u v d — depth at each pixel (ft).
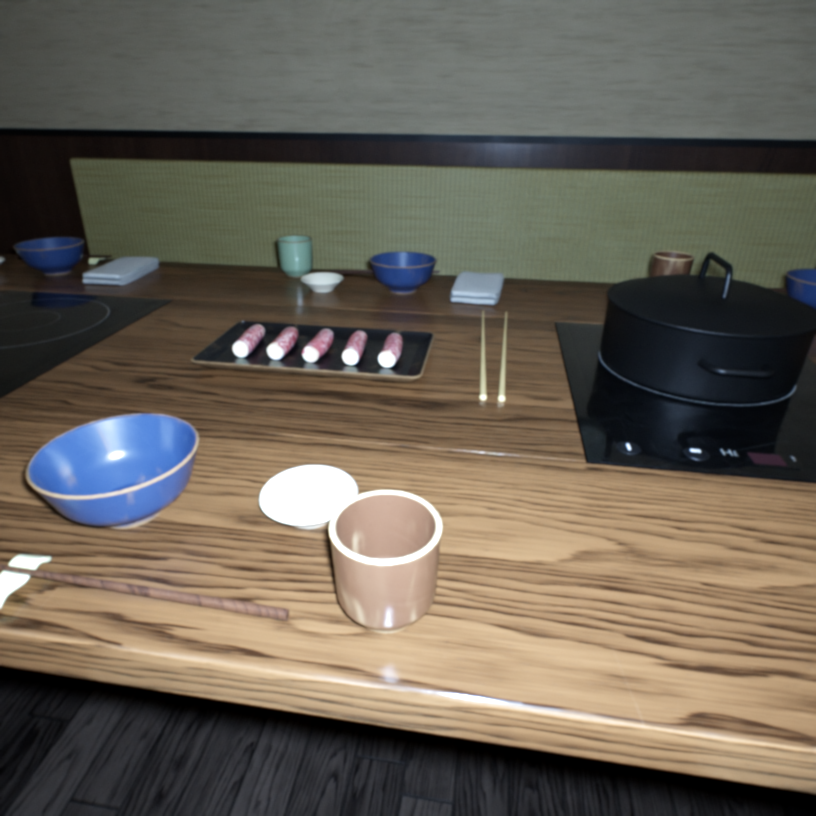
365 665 1.126
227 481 1.679
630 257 5.269
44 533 1.468
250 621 1.221
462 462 1.779
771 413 2.086
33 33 5.335
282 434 1.927
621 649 1.164
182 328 2.843
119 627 1.204
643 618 1.236
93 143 5.731
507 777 3.140
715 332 2.024
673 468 1.760
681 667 1.128
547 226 5.270
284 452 1.823
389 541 1.297
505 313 3.070
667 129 4.902
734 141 4.866
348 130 5.303
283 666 1.123
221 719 3.422
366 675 1.106
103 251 6.064
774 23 4.456
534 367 2.444
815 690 1.085
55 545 1.428
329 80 5.132
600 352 2.531
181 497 1.608
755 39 4.521
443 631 1.201
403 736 3.339
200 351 2.438
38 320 2.932
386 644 1.171
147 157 5.712
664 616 1.242
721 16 4.487
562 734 1.067
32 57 5.437
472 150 5.218
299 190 5.485
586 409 2.103
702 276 2.435
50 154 5.854
